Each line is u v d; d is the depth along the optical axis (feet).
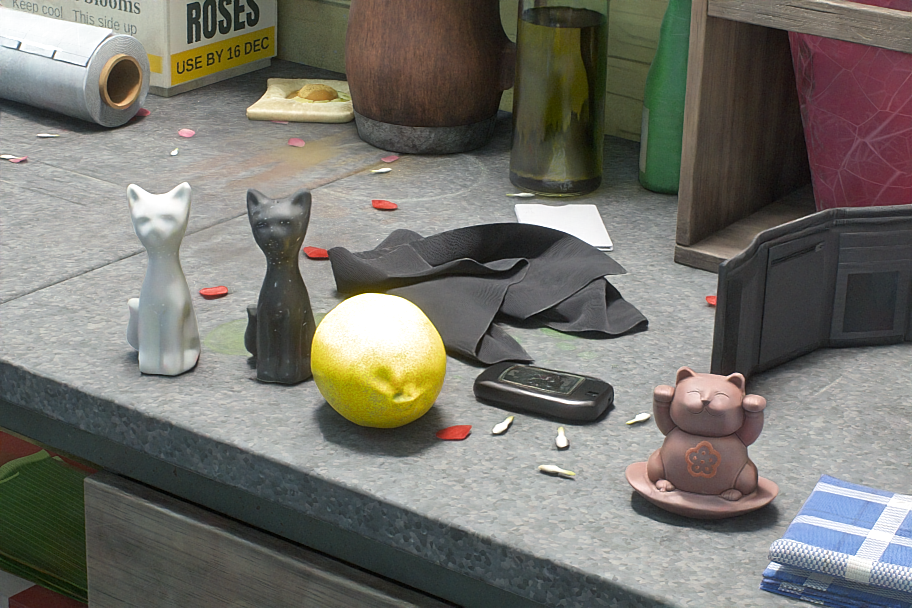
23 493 6.960
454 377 4.265
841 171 4.801
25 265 4.773
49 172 5.390
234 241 4.960
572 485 3.830
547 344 4.439
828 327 4.450
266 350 4.190
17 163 5.451
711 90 4.791
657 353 4.412
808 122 4.838
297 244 4.136
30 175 5.364
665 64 5.283
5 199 5.187
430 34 5.480
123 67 5.781
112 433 4.149
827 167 4.825
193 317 4.253
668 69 5.278
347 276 4.600
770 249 4.232
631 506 3.760
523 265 4.713
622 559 3.576
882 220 4.386
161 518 4.193
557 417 4.078
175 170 5.436
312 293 4.668
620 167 5.573
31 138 5.651
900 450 4.009
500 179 5.449
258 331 4.188
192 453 4.029
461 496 3.776
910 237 4.418
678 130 5.301
